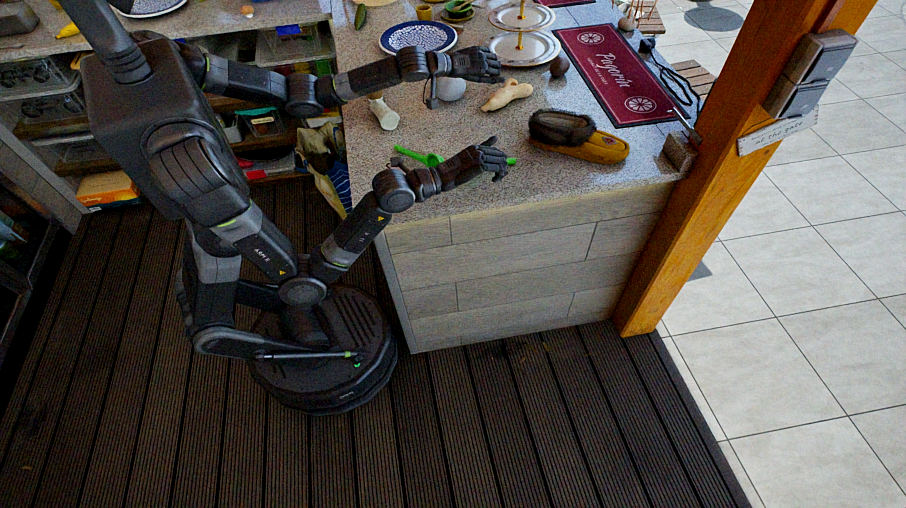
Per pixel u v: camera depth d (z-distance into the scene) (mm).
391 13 1858
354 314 1800
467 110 1451
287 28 1969
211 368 1963
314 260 982
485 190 1236
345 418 1810
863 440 1682
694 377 1850
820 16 846
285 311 1690
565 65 1500
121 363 1994
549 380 1870
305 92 1196
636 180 1240
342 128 2411
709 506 1577
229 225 841
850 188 2426
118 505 1657
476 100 1481
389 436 1763
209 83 1083
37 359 2025
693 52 3265
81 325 2119
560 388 1849
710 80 1961
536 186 1237
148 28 1869
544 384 1859
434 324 1777
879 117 2759
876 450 1660
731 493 1598
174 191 758
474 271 1521
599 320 2013
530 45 1646
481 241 1393
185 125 797
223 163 784
